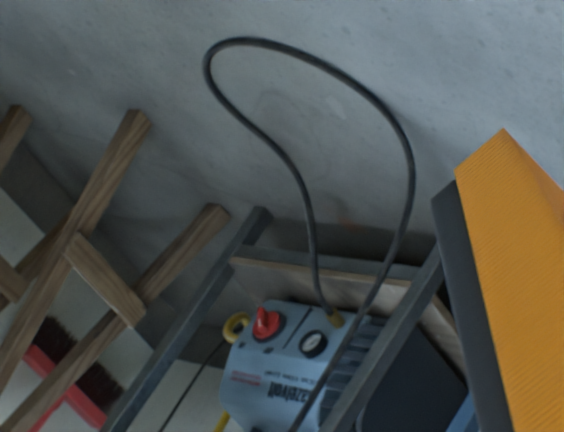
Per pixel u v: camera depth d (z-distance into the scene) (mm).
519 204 70
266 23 2518
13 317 3505
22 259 3386
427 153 2556
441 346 2762
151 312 3741
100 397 3546
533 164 76
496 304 65
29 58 3118
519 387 59
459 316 68
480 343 65
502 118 2356
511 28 2171
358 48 2426
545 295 63
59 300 3577
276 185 2951
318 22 2431
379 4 2302
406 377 2697
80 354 2971
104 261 2973
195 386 3601
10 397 3513
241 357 2890
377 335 2789
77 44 2952
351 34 2406
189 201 3230
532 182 71
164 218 3372
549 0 2078
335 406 2558
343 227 2933
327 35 2446
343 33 2416
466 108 2389
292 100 2666
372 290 2478
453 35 2260
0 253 3473
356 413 2554
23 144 3487
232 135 2891
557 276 63
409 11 2274
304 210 2968
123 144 2998
